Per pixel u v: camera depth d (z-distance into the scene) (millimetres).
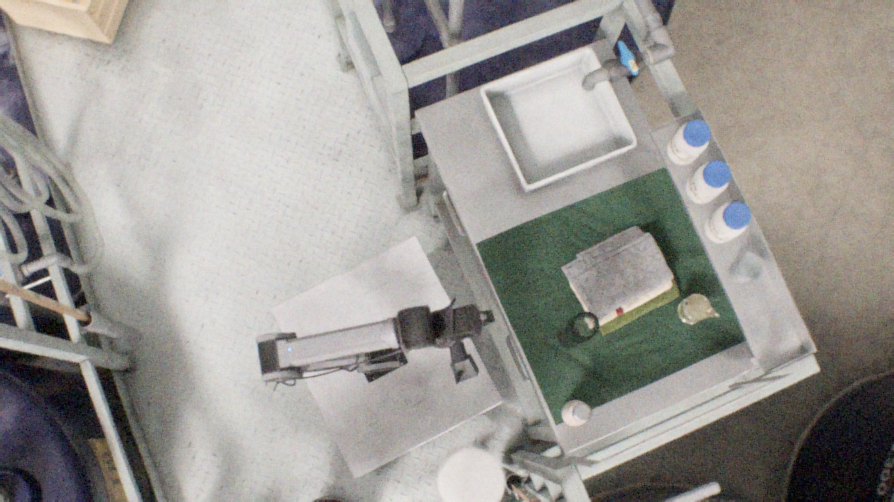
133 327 2698
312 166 2911
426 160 2529
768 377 1599
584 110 2027
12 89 3009
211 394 2766
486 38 1880
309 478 2721
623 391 1909
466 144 2012
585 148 2009
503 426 2759
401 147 2261
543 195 1991
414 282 1976
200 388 2769
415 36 3071
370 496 2713
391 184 2902
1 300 2433
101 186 2890
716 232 1673
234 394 2767
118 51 2983
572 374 1915
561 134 2015
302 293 1968
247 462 2727
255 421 2752
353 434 1911
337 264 2850
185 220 2871
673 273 1960
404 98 1943
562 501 1975
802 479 5155
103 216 2871
